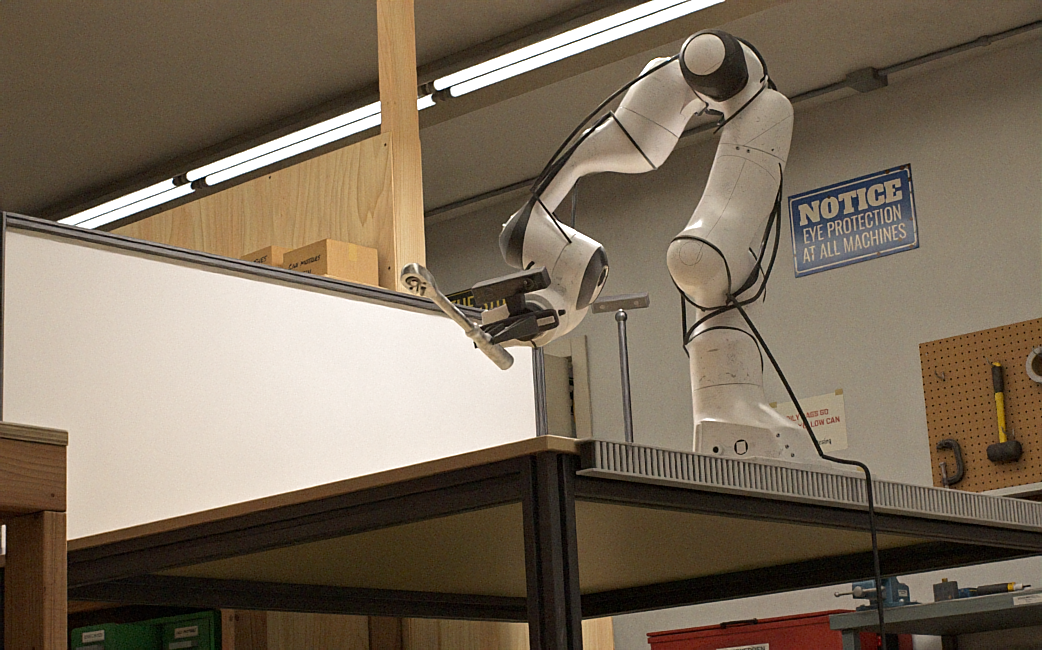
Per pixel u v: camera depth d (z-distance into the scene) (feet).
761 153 10.158
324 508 9.141
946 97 21.938
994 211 21.323
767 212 10.208
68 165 23.726
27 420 11.401
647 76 10.523
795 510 9.439
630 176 24.748
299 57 20.774
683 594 13.297
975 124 21.643
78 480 11.572
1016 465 20.602
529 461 8.297
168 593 11.635
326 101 22.092
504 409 14.384
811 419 22.435
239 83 21.410
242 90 21.619
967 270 21.428
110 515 11.685
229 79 21.278
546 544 8.159
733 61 10.163
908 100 22.257
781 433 9.697
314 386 13.085
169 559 9.893
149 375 12.114
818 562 12.545
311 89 21.705
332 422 13.135
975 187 21.522
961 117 21.773
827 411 22.313
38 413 11.466
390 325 13.718
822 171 22.874
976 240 21.413
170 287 12.377
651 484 8.746
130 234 16.693
